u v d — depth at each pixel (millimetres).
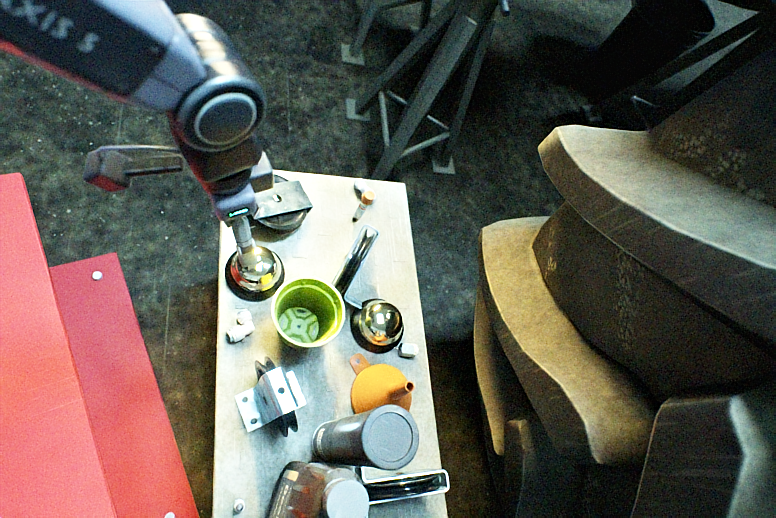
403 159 1463
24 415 538
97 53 201
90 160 328
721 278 311
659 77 1632
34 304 581
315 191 732
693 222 350
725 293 308
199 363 1046
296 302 637
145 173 338
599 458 410
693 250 331
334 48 1534
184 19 262
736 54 1449
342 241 717
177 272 1101
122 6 194
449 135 1343
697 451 318
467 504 1139
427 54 1680
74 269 1015
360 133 1442
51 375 560
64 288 995
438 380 1232
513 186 1588
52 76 1170
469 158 1564
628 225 386
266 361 544
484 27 981
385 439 398
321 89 1452
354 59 1533
